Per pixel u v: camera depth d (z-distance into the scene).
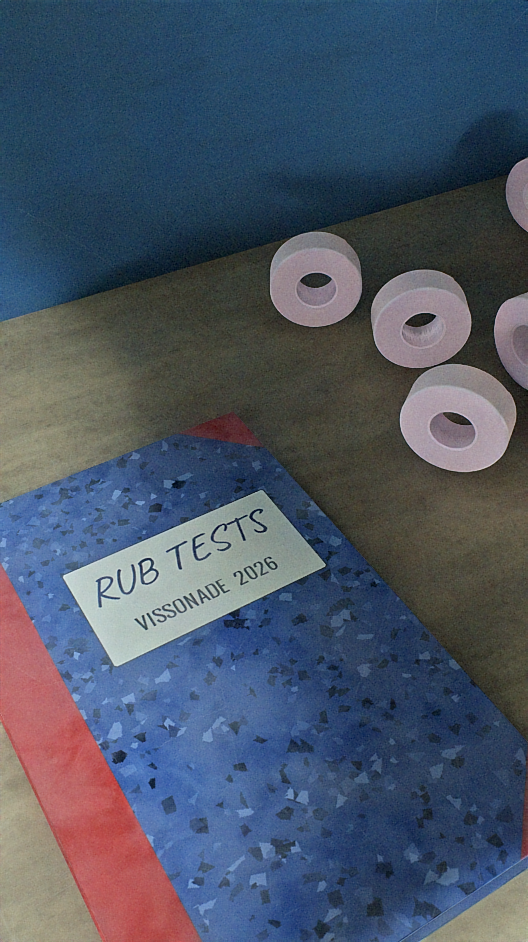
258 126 0.807
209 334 0.738
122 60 0.716
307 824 0.438
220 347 0.726
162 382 0.697
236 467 0.605
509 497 0.612
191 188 0.814
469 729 0.472
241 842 0.433
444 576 0.567
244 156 0.819
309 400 0.681
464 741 0.467
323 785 0.452
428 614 0.547
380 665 0.499
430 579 0.565
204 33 0.733
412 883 0.419
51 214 0.768
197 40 0.734
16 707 0.483
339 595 0.532
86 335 0.739
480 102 0.904
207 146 0.796
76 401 0.683
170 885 0.419
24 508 0.581
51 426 0.665
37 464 0.638
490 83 0.896
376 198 0.918
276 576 0.542
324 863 0.425
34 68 0.689
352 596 0.531
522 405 0.675
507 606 0.550
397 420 0.665
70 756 0.464
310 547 0.557
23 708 0.483
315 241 0.701
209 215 0.840
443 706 0.481
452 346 0.691
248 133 0.807
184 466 0.606
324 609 0.525
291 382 0.696
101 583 0.539
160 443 0.621
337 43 0.793
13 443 0.653
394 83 0.845
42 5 0.665
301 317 0.736
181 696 0.487
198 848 0.431
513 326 0.672
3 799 0.470
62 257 0.797
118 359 0.717
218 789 0.451
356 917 0.409
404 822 0.439
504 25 0.862
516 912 0.429
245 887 0.418
